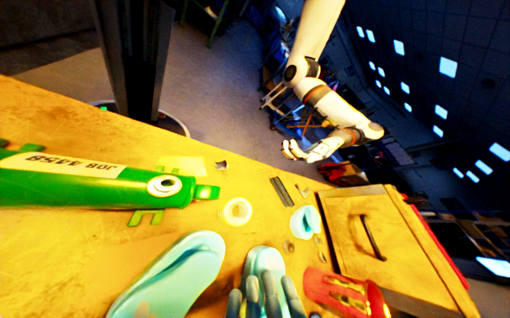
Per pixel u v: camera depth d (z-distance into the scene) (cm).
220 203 19.8
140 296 9.3
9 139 10.7
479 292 60.6
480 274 80.8
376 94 854.1
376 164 427.3
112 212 12.4
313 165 284.0
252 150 168.6
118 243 11.8
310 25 28.5
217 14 204.8
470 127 370.0
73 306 9.2
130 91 60.9
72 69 84.9
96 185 8.7
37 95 12.8
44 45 81.1
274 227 24.4
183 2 186.9
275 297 12.6
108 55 39.0
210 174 20.9
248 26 540.0
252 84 273.4
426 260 21.0
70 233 10.5
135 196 9.9
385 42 472.0
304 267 24.6
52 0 76.3
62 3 81.0
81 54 92.3
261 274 15.6
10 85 12.0
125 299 9.2
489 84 253.5
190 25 217.3
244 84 247.4
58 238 10.1
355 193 32.0
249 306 11.8
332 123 33.8
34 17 73.2
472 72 269.3
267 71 320.3
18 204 7.2
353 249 28.1
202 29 240.2
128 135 16.2
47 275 9.2
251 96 242.7
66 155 12.2
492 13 191.1
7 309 7.9
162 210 14.3
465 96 320.2
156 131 18.6
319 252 28.9
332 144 23.9
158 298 9.7
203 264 11.6
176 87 135.0
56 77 78.0
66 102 13.9
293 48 33.0
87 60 93.0
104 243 11.3
